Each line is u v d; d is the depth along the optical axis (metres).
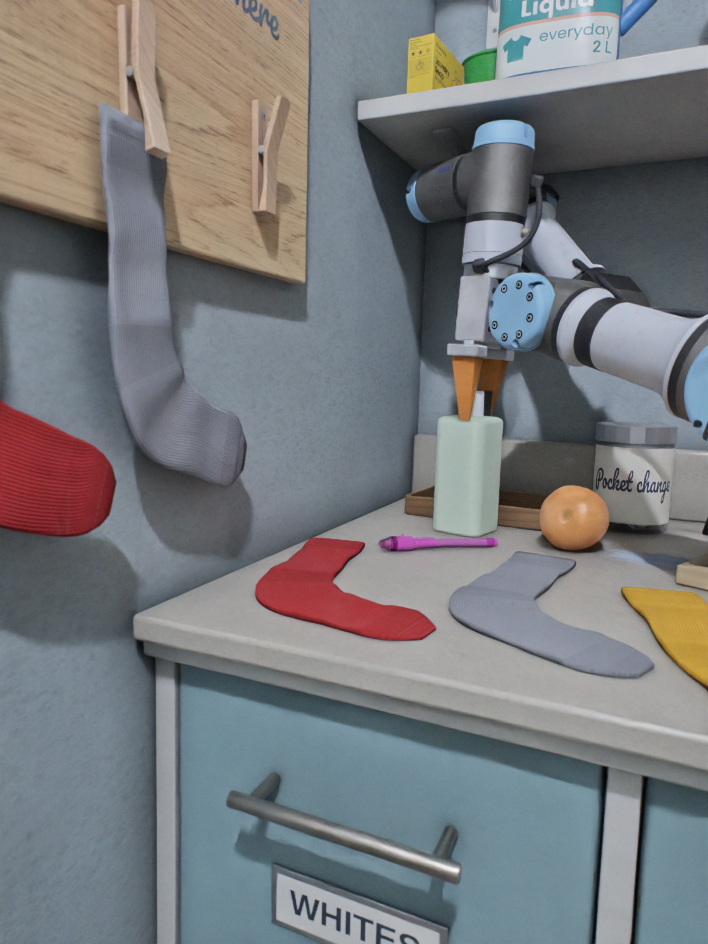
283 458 0.683
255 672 0.468
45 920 0.452
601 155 0.857
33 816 0.435
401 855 0.410
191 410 0.495
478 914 0.436
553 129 0.772
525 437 0.989
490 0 0.936
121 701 0.499
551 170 0.920
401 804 0.450
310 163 0.685
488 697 0.389
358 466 0.857
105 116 0.403
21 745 0.422
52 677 0.439
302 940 0.496
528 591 0.556
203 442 0.513
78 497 0.401
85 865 0.481
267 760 0.490
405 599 0.542
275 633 0.464
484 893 0.432
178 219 0.488
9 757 0.414
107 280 0.453
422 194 0.797
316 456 0.749
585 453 0.927
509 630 0.468
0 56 0.355
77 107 0.401
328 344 0.753
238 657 0.458
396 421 0.967
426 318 1.029
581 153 0.851
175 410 0.481
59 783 0.452
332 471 0.789
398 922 0.458
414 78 0.743
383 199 0.859
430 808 0.441
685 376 0.532
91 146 0.412
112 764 0.496
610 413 0.938
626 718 0.362
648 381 0.582
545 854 0.413
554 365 0.961
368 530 0.783
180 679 0.516
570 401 0.957
